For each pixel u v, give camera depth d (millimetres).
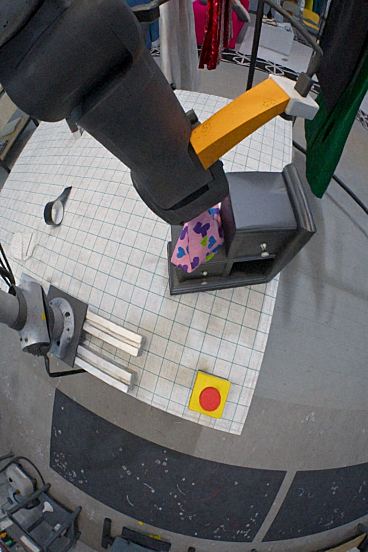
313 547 744
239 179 295
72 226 525
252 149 561
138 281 486
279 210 282
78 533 822
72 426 1088
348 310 1205
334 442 1013
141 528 915
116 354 453
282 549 796
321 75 590
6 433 1032
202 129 148
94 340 460
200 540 886
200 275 441
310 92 1730
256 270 464
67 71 57
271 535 856
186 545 873
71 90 70
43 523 744
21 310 267
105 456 1049
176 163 155
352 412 1049
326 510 857
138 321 468
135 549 737
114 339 421
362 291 1227
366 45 274
